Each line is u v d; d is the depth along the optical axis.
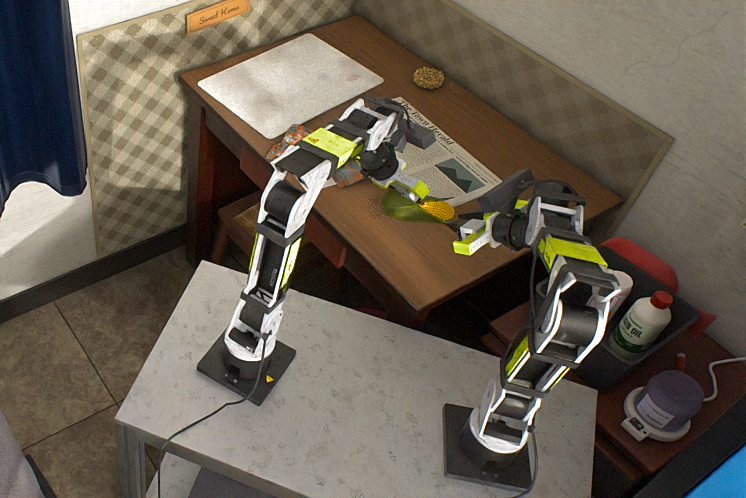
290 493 1.307
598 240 1.823
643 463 1.444
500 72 1.889
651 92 1.580
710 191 1.550
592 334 1.016
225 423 1.376
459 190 1.719
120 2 1.830
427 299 1.507
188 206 2.366
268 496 1.735
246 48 2.145
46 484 2.013
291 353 1.464
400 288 1.526
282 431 1.366
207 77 2.018
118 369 2.262
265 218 1.234
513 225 1.328
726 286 1.595
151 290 2.470
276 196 1.184
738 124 1.455
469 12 1.905
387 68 2.051
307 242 2.198
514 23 1.808
